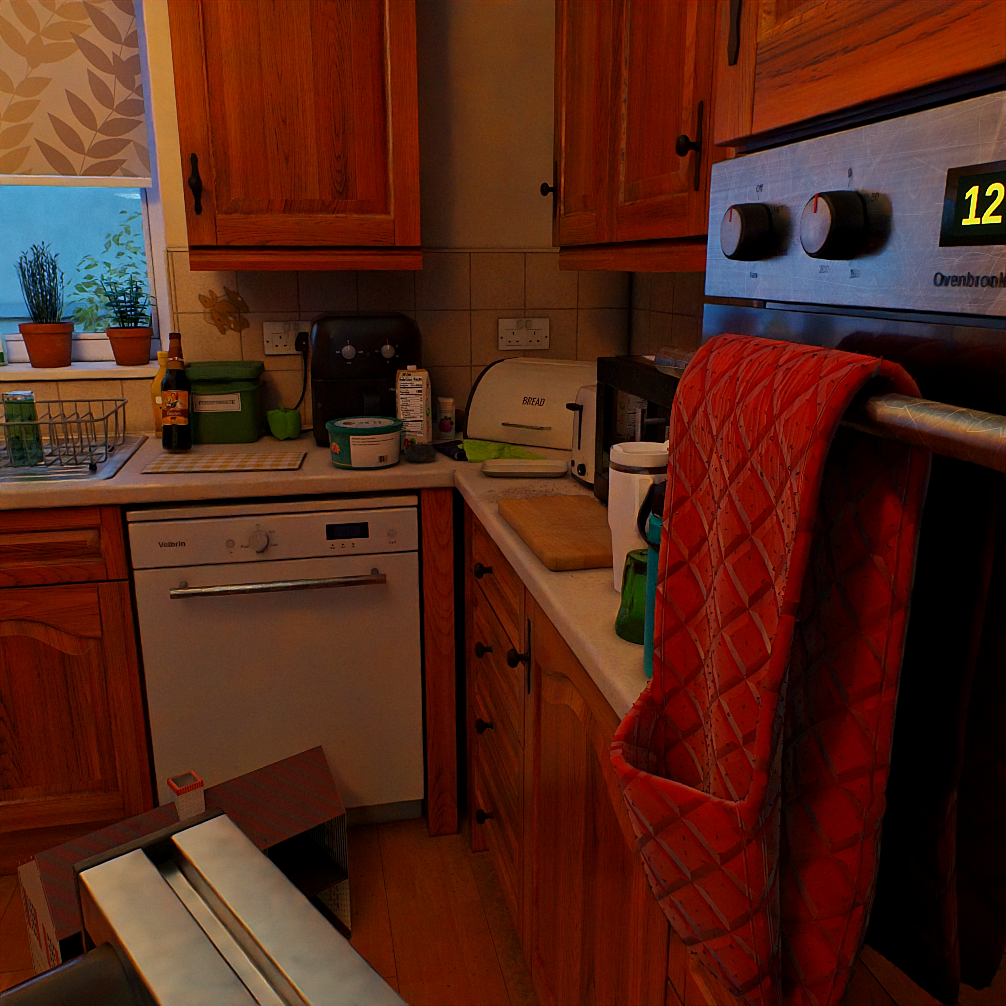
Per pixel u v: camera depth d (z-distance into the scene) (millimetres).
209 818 250
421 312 2431
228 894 219
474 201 2396
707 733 606
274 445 2186
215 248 2001
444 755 2112
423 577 1992
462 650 2712
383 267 2088
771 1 615
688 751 635
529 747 1445
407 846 2126
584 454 1745
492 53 2314
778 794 507
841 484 500
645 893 943
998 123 415
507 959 1779
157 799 2026
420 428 2062
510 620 1537
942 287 457
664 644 623
